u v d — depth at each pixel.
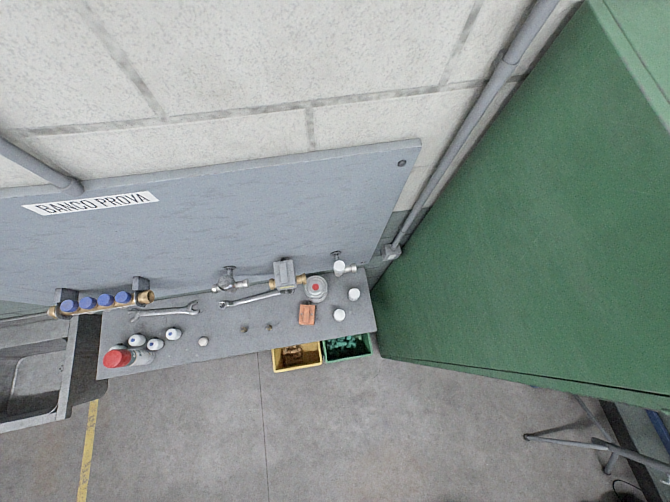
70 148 0.411
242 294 1.285
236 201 0.576
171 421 1.868
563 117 0.363
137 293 0.880
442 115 0.468
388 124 0.467
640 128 0.289
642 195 0.295
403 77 0.386
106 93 0.343
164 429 1.854
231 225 0.671
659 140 0.277
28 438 1.841
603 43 0.312
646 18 0.314
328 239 0.862
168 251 0.750
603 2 0.322
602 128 0.322
